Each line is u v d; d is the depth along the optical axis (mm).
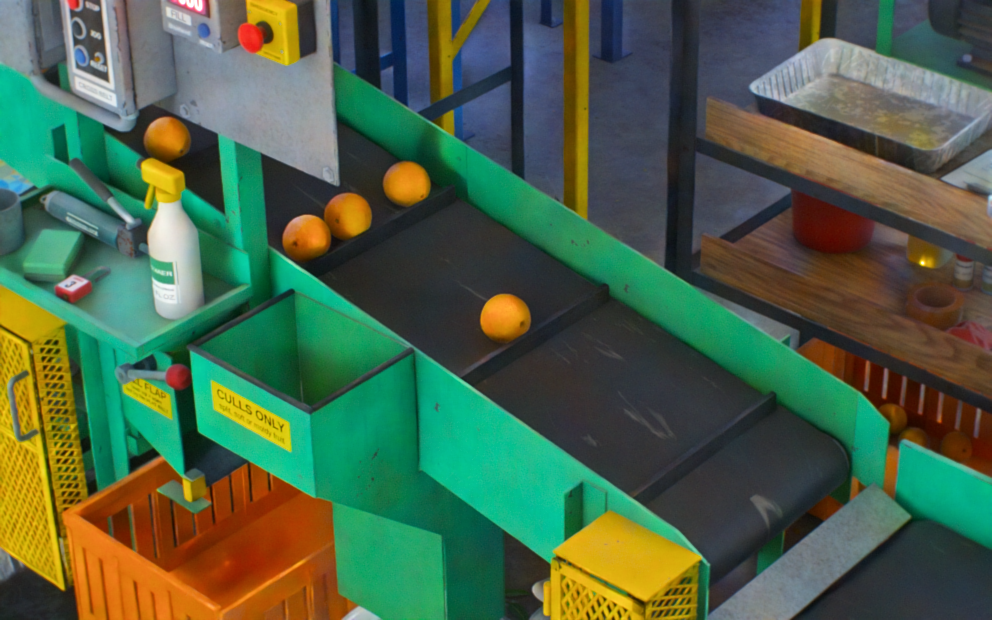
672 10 4135
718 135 4260
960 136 4138
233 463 3804
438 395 3177
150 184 3183
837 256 4457
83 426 4573
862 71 4430
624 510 3002
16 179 4253
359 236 3451
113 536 3860
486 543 3482
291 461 3118
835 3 4507
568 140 5353
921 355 4137
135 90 3144
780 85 4359
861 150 4172
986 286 4324
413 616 3530
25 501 4023
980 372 4056
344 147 3678
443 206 3576
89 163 3485
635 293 3447
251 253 3286
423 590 3481
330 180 3046
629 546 2953
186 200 3408
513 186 3537
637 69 6313
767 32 6512
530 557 4462
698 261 4517
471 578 3486
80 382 5013
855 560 3152
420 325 3347
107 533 3842
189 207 3410
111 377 3772
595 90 6204
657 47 6433
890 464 4359
